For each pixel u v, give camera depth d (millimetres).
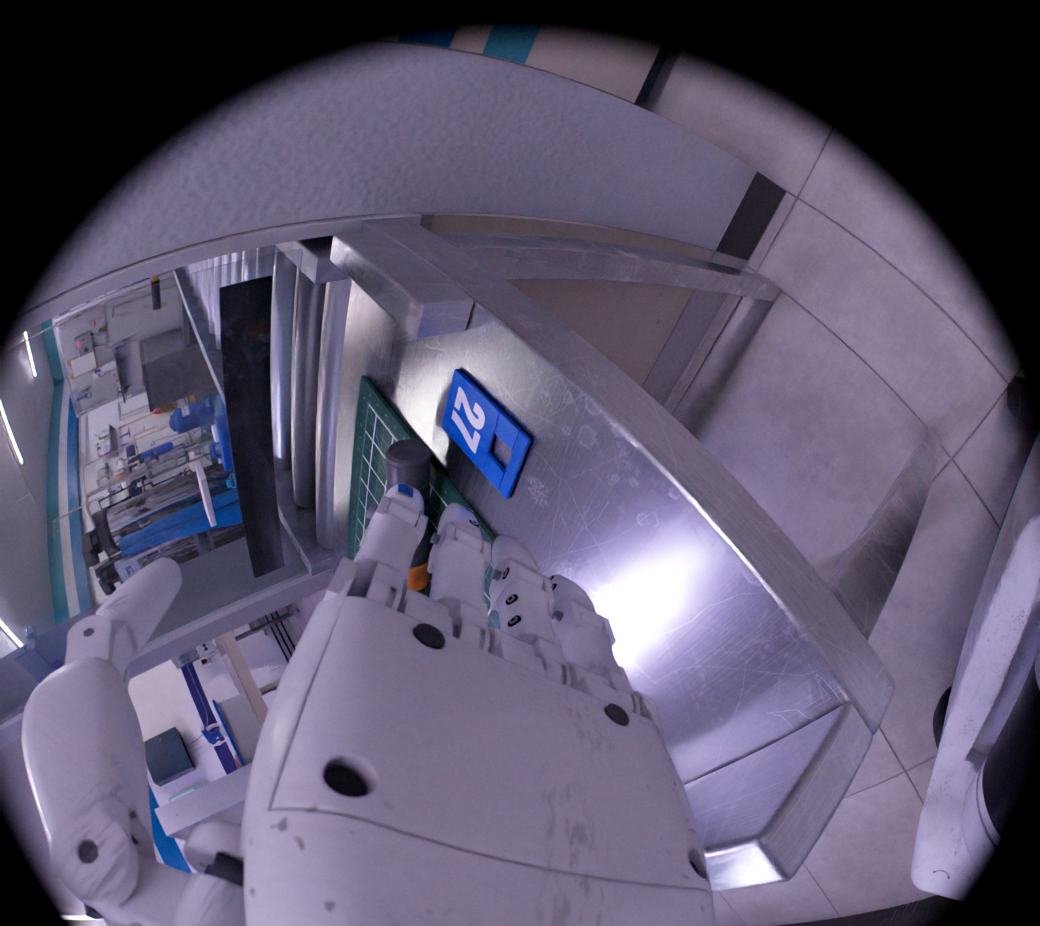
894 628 632
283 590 595
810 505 699
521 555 159
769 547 172
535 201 350
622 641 233
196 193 186
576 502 222
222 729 1643
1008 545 257
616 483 199
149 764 3506
